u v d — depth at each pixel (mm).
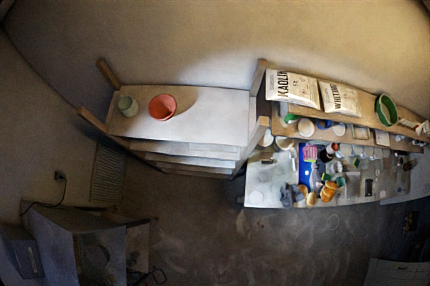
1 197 425
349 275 1868
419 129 733
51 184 1077
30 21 339
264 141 1407
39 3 274
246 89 1031
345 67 699
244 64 831
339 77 781
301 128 1041
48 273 522
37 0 245
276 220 2207
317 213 2217
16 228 485
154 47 745
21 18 260
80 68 845
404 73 540
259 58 777
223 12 556
